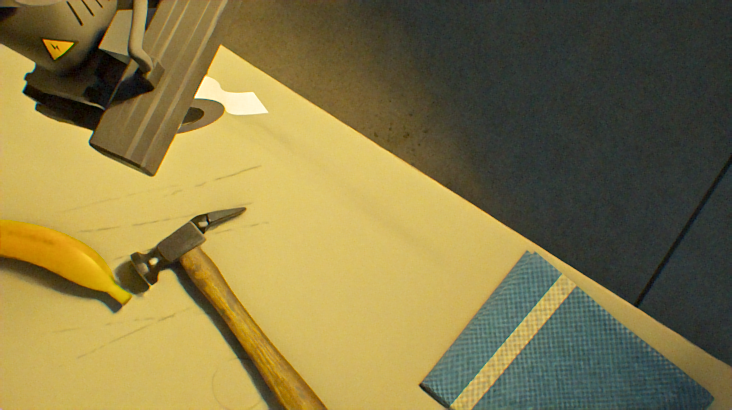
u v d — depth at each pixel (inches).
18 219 41.01
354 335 40.87
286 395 39.92
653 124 76.66
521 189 76.52
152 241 40.98
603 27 76.88
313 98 76.73
